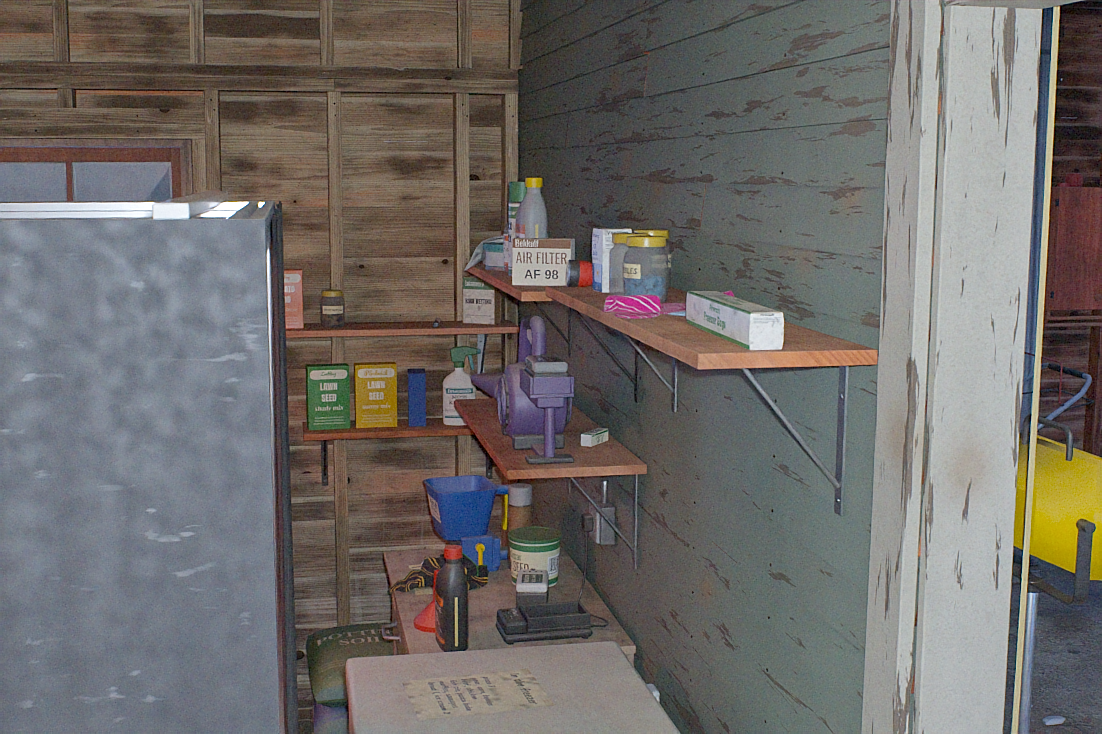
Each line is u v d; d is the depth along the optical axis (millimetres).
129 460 1345
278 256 1367
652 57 2732
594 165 3251
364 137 4266
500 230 4399
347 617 4385
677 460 2620
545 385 2755
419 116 4292
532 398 2827
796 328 1903
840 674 1838
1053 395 6850
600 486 3271
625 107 2960
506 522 3477
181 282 1334
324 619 4470
